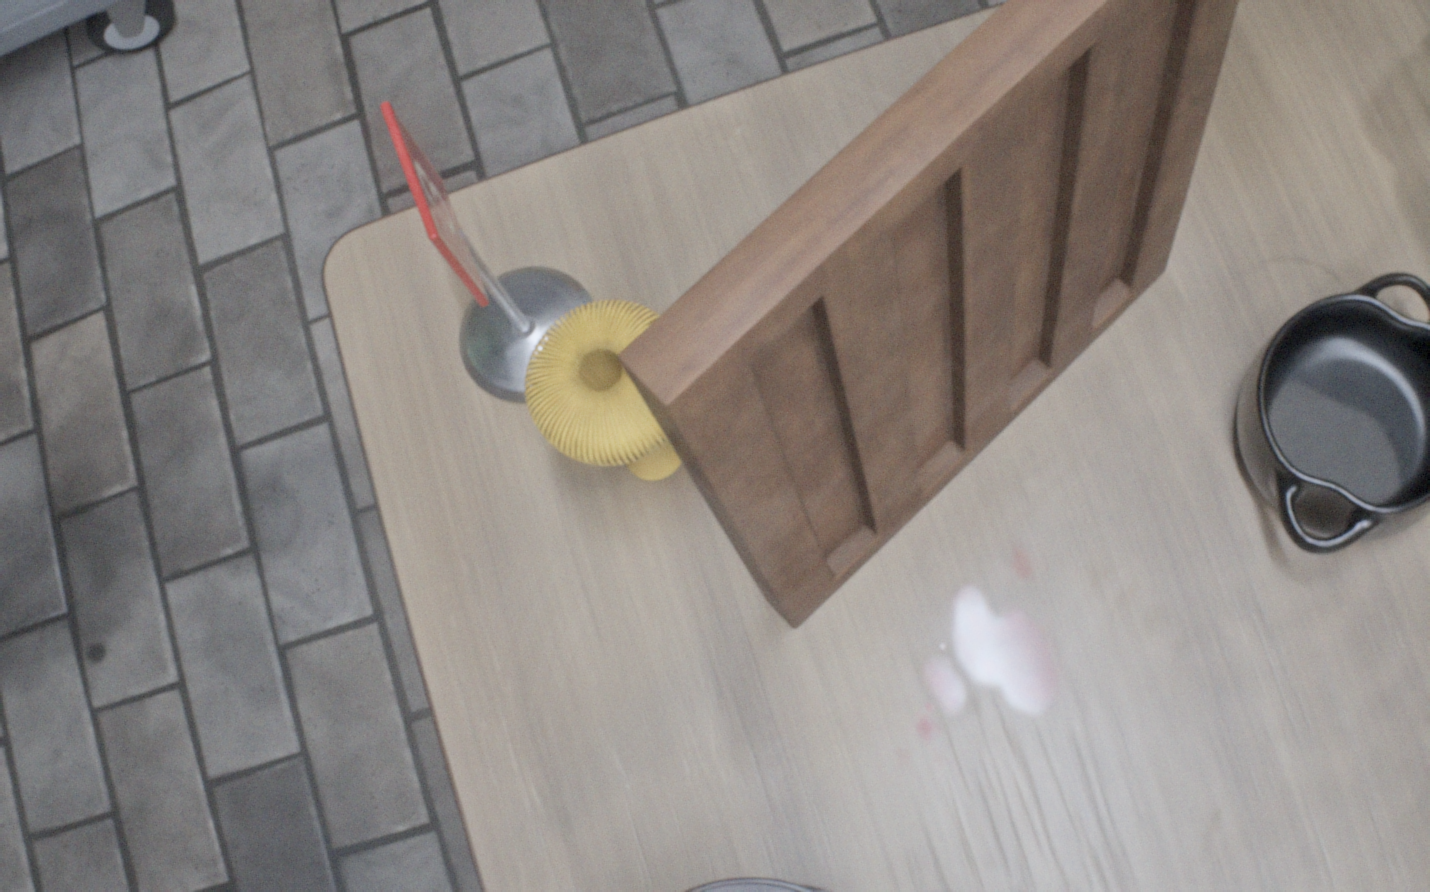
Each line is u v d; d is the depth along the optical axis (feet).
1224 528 2.428
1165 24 1.743
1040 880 2.334
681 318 1.430
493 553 2.573
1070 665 2.408
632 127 2.733
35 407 5.543
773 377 1.664
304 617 5.196
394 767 5.031
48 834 5.135
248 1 5.847
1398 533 2.387
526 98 5.567
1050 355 2.399
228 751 5.114
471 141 5.560
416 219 2.742
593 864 2.428
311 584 5.221
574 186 2.716
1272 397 2.443
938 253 1.756
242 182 5.639
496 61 5.628
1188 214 2.561
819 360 1.726
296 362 5.432
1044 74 1.479
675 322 1.430
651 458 2.492
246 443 5.389
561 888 2.425
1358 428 2.414
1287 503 2.260
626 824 2.437
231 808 5.069
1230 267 2.530
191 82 5.789
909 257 1.696
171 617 5.268
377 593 5.192
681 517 2.547
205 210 5.634
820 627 2.475
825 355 1.705
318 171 5.609
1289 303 2.502
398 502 2.617
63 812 5.134
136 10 5.565
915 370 2.029
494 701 2.513
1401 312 2.472
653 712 2.476
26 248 5.711
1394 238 2.504
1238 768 2.334
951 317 1.943
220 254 5.583
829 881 2.376
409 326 2.693
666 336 1.428
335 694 5.119
